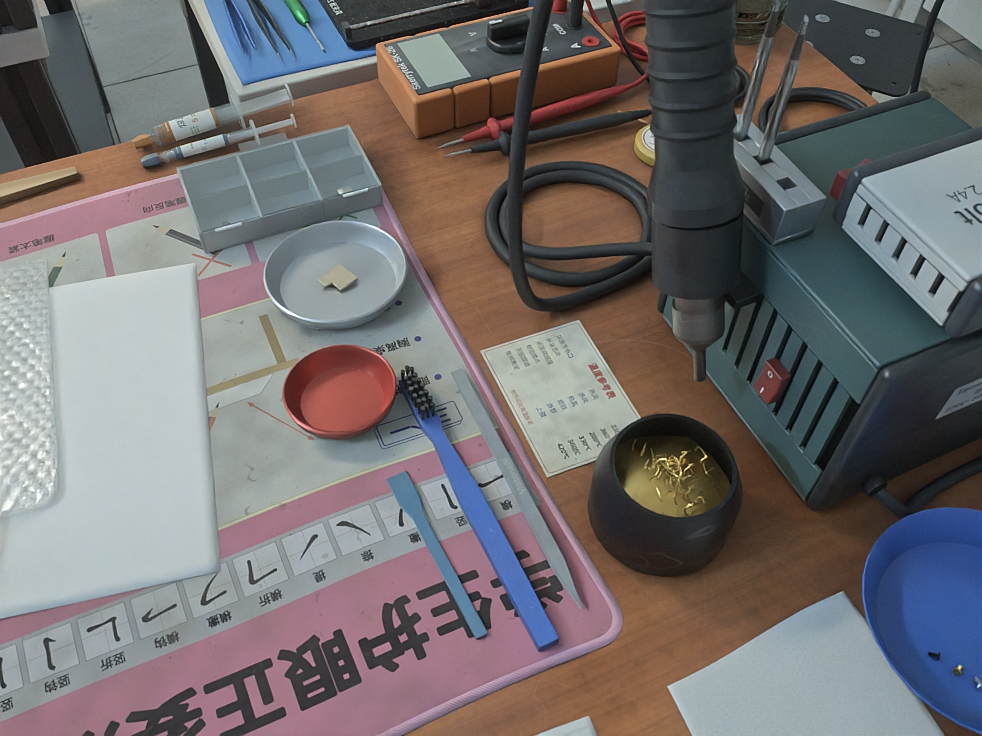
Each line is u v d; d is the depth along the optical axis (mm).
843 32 974
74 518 438
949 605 408
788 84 370
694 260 389
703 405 488
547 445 470
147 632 403
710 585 423
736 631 409
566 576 417
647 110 636
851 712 386
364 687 390
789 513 447
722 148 367
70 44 1614
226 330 514
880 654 402
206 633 404
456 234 568
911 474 462
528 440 472
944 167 380
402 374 479
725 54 347
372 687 390
